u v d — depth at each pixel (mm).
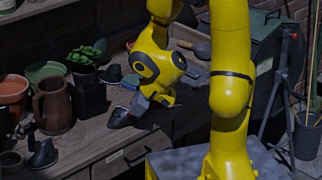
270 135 3782
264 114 3064
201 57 2714
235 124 1892
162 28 2066
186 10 3019
